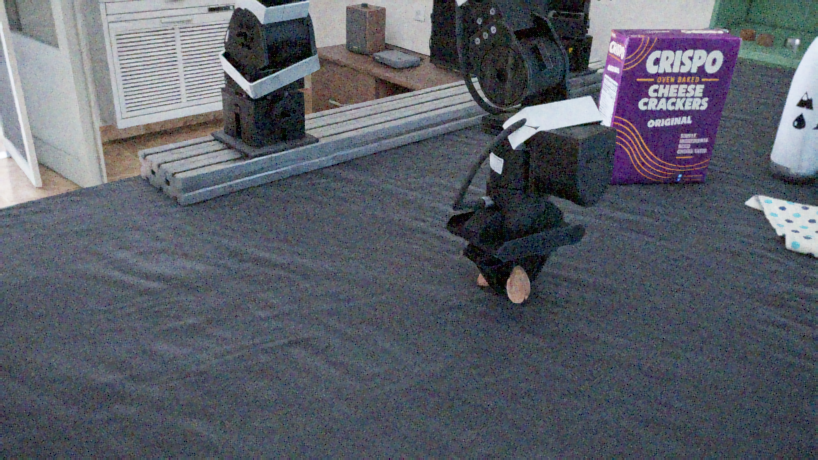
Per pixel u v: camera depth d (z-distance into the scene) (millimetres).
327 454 551
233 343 671
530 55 651
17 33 3086
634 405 617
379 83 3394
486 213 715
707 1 2585
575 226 727
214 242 845
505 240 710
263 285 764
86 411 583
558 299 764
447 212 946
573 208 974
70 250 815
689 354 686
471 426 585
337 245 851
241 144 1007
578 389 632
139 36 3462
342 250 841
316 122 1125
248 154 983
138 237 849
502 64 661
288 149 1015
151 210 914
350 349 670
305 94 4417
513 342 691
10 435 556
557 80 682
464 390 624
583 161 636
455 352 673
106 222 879
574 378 646
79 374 623
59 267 781
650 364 670
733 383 650
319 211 932
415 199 979
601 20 2911
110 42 3326
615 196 1016
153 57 3482
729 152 1199
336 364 649
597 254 859
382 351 669
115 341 667
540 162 661
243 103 982
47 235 844
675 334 715
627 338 705
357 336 689
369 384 626
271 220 903
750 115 1392
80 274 769
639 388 638
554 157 649
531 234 720
